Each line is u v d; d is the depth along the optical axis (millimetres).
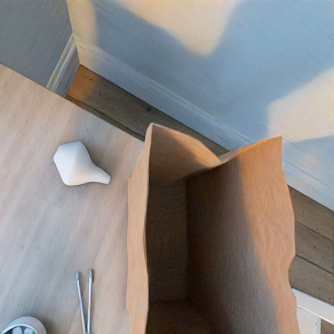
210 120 1288
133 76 1221
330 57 709
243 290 326
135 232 302
